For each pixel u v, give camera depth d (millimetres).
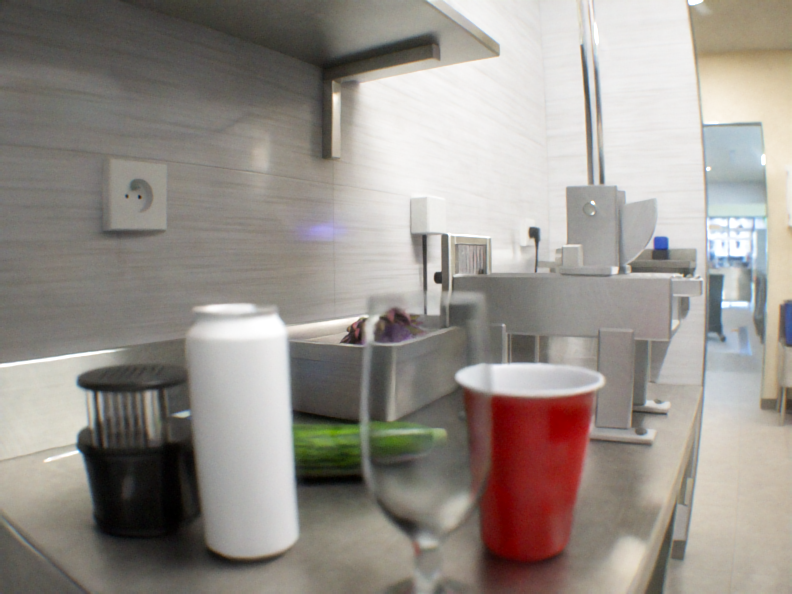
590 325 623
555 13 1942
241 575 332
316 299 969
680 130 1754
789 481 2336
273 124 868
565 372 401
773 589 1486
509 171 1695
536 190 1904
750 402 3858
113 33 613
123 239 654
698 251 1754
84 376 384
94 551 340
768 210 3574
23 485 436
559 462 337
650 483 467
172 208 715
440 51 883
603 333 613
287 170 900
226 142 789
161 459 374
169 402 686
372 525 413
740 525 1989
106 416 388
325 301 989
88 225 611
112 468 361
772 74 3454
